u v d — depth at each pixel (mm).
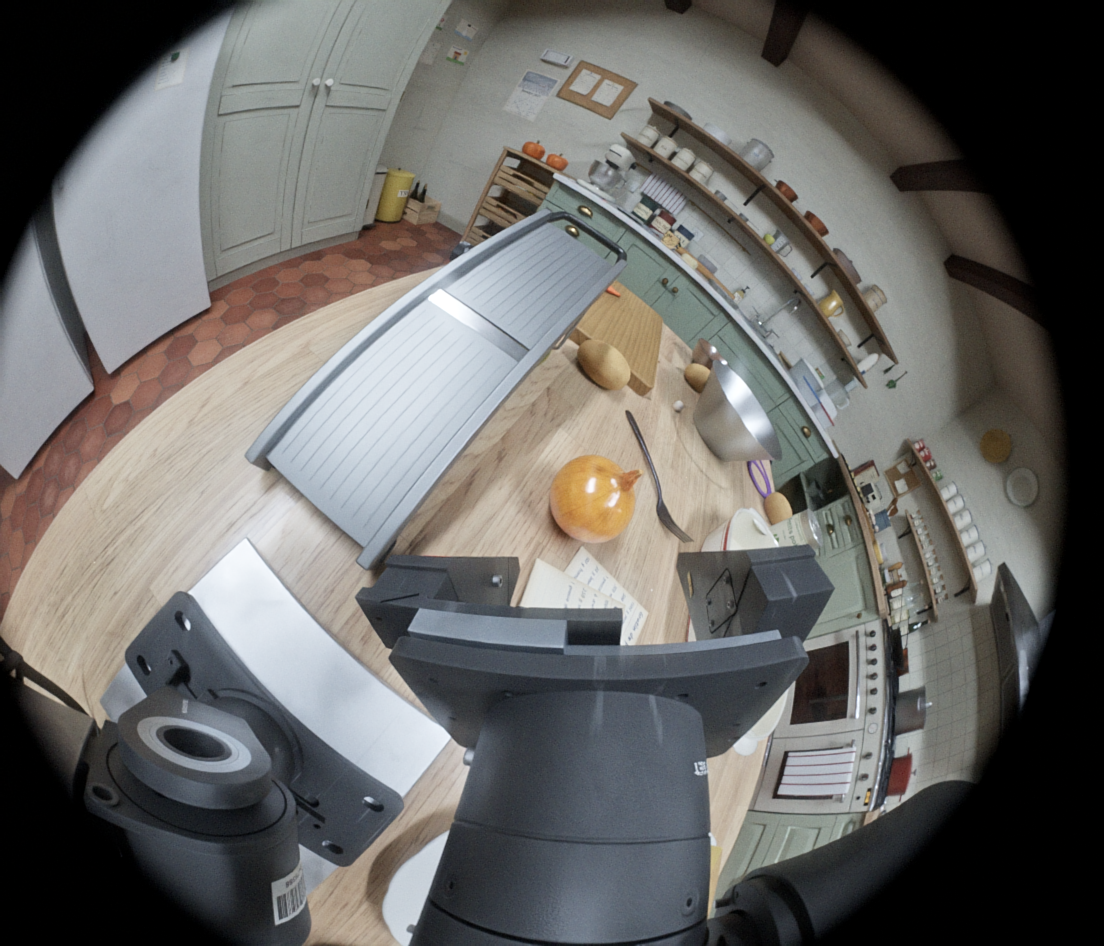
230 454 183
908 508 1204
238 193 679
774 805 629
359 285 1419
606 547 308
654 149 1163
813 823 383
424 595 85
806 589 62
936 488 902
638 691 55
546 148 1490
